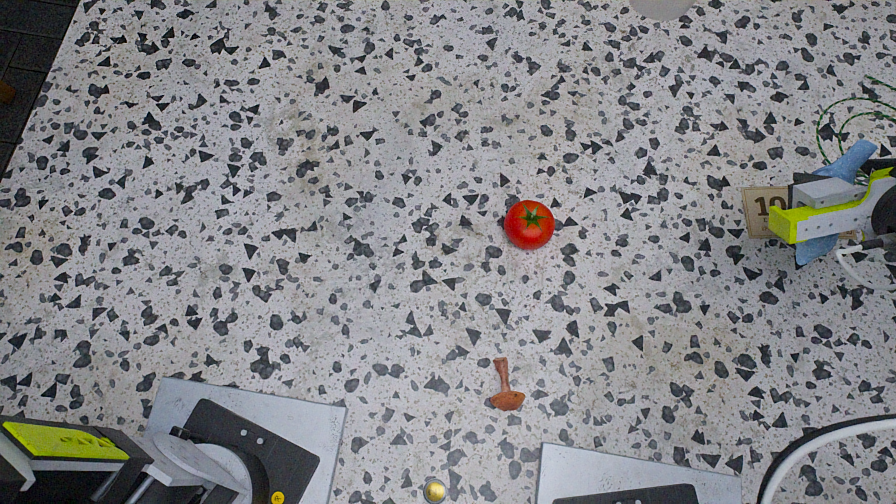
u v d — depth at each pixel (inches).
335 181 30.07
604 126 31.06
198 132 30.95
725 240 29.06
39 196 29.80
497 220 29.39
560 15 33.29
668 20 33.12
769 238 29.09
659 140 30.80
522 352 27.33
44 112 31.32
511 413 26.47
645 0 32.13
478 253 28.85
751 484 25.56
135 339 27.53
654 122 31.13
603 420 26.38
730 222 29.35
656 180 30.08
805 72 32.08
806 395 26.73
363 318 27.83
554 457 25.37
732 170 30.25
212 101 31.54
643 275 28.49
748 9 33.39
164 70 32.14
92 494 18.49
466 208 29.60
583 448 25.54
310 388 26.82
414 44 32.68
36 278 28.46
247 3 33.55
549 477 25.12
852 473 25.71
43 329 27.69
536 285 28.34
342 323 27.76
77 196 29.81
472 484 25.54
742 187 29.92
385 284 28.36
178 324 27.75
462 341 27.49
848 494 25.44
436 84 31.88
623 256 28.80
